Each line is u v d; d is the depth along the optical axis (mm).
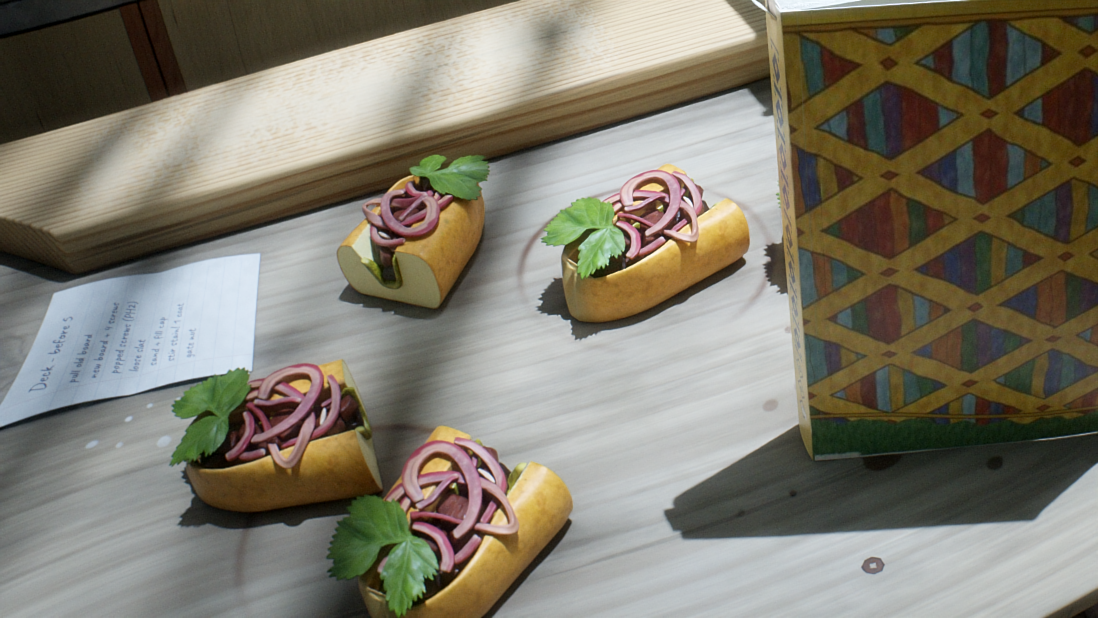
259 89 694
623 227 547
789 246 403
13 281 554
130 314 525
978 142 369
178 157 613
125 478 422
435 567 346
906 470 440
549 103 678
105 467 428
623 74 697
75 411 460
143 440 444
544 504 392
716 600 380
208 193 584
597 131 702
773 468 445
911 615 369
